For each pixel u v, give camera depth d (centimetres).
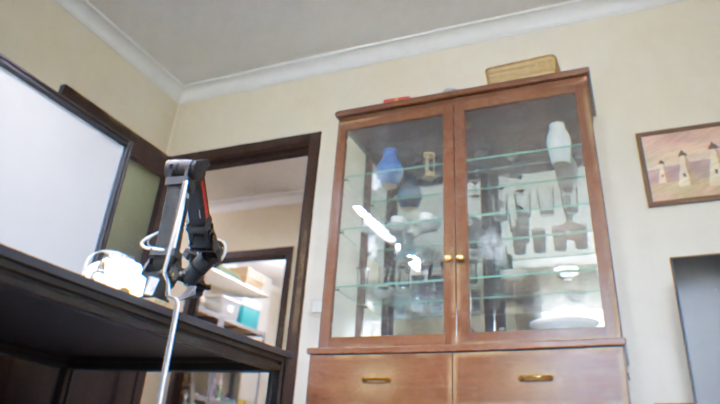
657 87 274.6
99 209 249.1
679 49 279.4
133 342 178.4
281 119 354.5
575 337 201.2
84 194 243.0
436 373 207.0
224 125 370.4
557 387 190.3
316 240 304.8
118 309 129.3
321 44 348.1
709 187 242.8
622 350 188.3
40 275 111.7
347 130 282.5
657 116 267.9
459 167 250.0
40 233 220.7
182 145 376.2
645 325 228.9
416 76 331.6
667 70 276.7
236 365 190.6
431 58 333.8
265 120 359.1
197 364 196.3
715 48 272.7
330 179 320.0
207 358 194.8
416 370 210.1
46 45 302.2
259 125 359.0
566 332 203.1
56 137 234.3
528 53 310.9
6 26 281.3
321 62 359.5
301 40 345.7
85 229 240.6
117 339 175.5
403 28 332.4
